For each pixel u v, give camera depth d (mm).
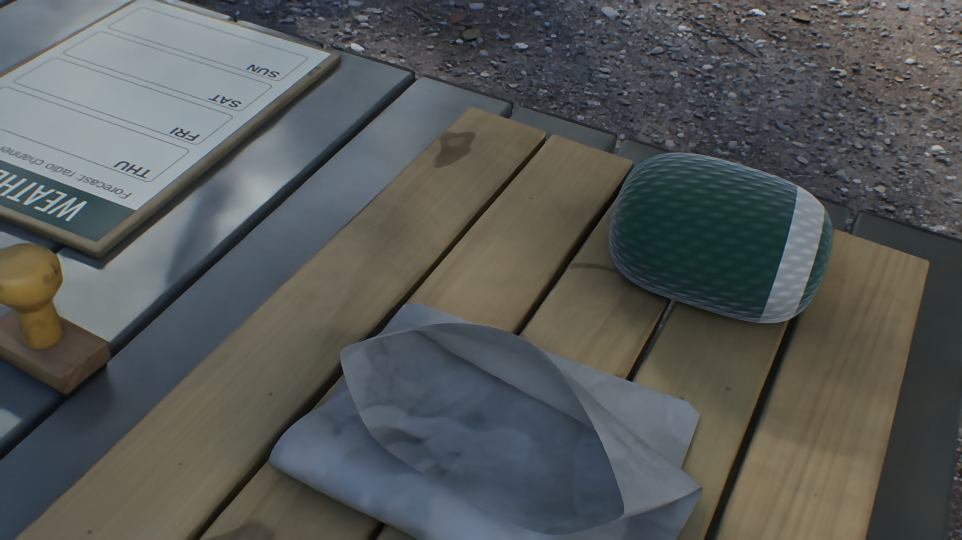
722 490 372
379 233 472
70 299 442
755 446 388
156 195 495
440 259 469
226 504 355
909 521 384
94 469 355
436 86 611
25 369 398
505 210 494
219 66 597
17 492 362
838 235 500
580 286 454
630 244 430
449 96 603
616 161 536
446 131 546
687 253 418
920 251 520
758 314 425
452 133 545
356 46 2116
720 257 414
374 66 625
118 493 348
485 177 515
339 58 622
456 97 603
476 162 525
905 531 380
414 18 2246
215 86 579
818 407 407
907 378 445
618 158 538
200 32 628
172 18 639
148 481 353
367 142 558
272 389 391
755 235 411
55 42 617
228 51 612
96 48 602
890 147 1977
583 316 438
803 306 425
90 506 343
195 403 382
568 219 492
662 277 429
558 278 480
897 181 1880
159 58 599
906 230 533
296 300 432
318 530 343
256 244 481
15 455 375
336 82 606
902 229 534
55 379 389
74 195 490
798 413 403
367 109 585
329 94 594
